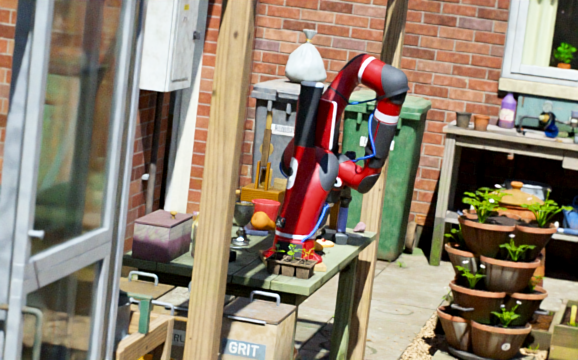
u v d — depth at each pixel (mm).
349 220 10286
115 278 3981
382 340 8225
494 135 10140
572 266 10681
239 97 4292
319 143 5741
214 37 10131
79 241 3532
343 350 6663
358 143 10195
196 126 10224
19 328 3261
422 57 10743
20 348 3283
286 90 10215
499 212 8064
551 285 10158
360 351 6857
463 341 7833
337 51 10863
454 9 10660
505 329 7661
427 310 9047
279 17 10928
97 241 3647
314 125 5752
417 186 10852
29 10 3216
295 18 10900
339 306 6645
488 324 7764
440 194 10286
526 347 8407
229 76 4290
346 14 10825
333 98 5990
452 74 10713
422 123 10370
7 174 3267
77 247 3525
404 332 8458
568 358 7509
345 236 6318
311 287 5529
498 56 10635
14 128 3252
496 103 10670
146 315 4434
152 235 5600
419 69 10756
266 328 5211
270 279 5540
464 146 10750
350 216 10281
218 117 4310
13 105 3247
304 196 5760
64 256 3454
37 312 3251
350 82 6014
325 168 5779
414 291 9503
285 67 10955
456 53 10690
